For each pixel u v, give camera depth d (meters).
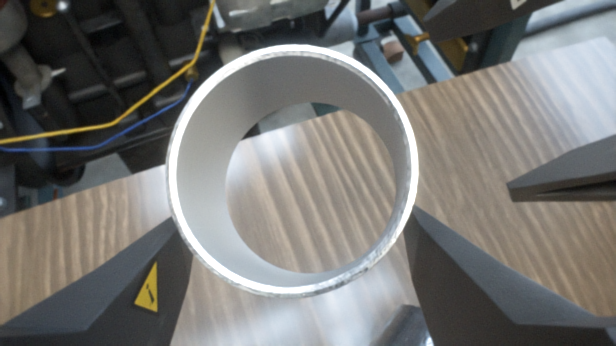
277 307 0.365
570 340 0.058
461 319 0.092
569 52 0.495
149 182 0.428
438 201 0.407
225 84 0.111
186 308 0.367
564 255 0.376
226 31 0.616
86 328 0.071
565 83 0.472
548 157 0.425
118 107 0.702
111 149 0.746
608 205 0.397
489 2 0.113
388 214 0.402
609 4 1.613
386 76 1.233
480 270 0.089
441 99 0.465
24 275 0.385
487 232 0.390
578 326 0.057
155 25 0.652
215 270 0.102
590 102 0.458
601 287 0.360
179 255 0.111
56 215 0.414
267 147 0.443
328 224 0.400
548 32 1.585
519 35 0.669
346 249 0.388
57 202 0.421
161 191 0.423
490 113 0.454
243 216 0.407
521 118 0.450
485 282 0.085
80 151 0.739
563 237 0.384
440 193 0.411
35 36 0.583
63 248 0.397
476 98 0.464
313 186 0.419
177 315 0.111
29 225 0.410
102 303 0.078
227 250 0.119
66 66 0.644
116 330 0.081
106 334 0.077
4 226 0.410
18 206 0.627
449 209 0.402
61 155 0.737
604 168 0.080
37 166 0.662
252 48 0.655
